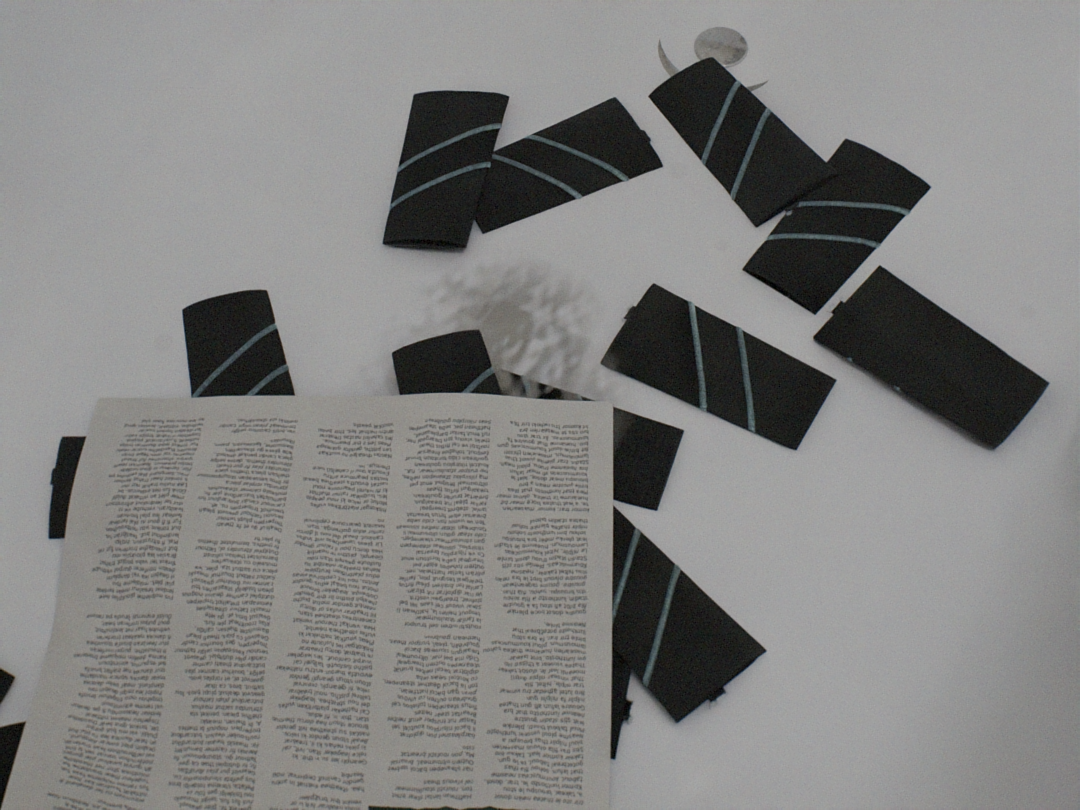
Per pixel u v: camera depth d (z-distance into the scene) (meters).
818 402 0.825
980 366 0.823
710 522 0.796
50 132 0.897
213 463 0.812
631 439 0.819
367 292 0.887
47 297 0.886
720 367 0.840
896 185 0.904
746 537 0.791
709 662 0.744
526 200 0.912
